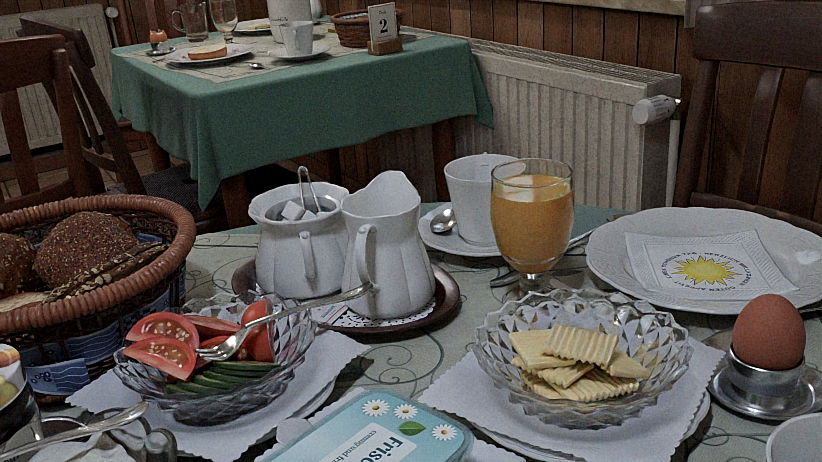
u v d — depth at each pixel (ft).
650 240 2.378
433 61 5.804
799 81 4.276
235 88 5.055
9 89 4.370
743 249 2.283
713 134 4.867
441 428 1.417
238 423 1.683
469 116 6.370
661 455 1.426
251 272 2.382
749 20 3.538
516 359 1.630
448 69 5.898
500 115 6.026
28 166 4.626
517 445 1.513
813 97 3.377
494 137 6.150
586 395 1.546
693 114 3.825
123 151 5.126
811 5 3.325
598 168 5.233
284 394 1.775
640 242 2.366
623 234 2.391
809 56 3.350
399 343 1.999
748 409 1.639
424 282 2.078
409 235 2.032
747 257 2.234
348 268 2.090
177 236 2.040
